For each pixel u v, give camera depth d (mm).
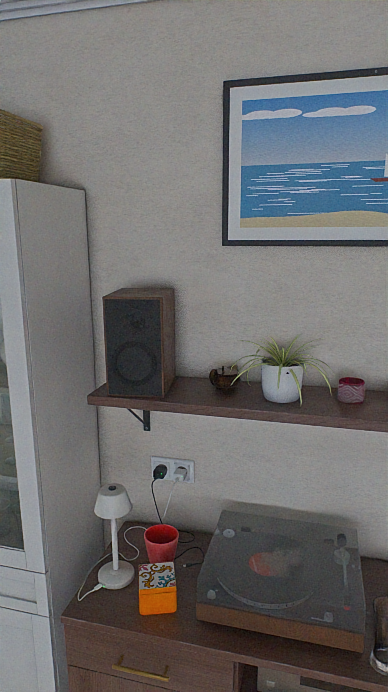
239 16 1300
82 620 1298
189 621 1292
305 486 1555
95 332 1624
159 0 1341
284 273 1421
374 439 1463
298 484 1559
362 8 1225
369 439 1467
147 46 1377
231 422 1571
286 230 1383
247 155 1364
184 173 1430
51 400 1381
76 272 1483
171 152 1426
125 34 1385
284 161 1343
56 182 1539
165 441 1649
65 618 1310
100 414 1691
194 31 1337
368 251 1349
